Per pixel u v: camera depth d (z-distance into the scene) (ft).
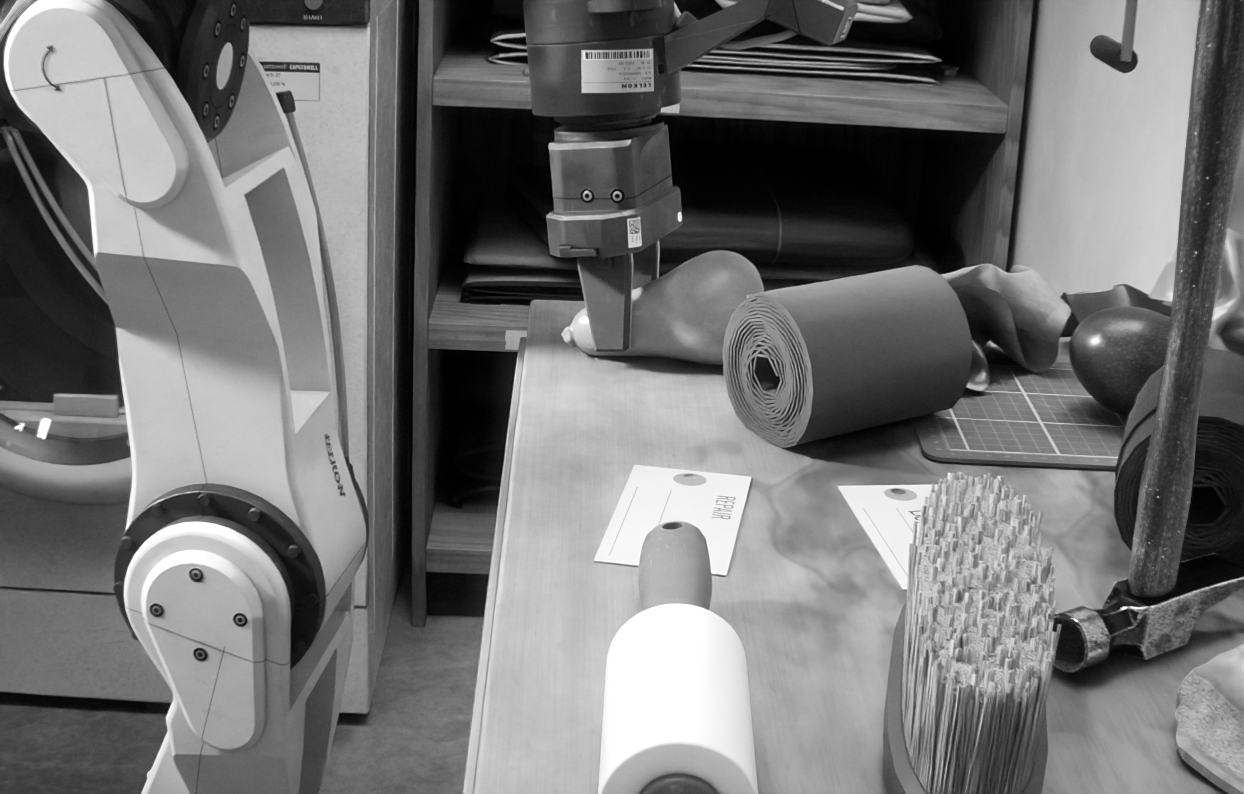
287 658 3.741
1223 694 2.193
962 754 1.879
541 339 3.648
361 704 7.223
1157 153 5.694
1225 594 2.465
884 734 2.155
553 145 3.378
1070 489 3.003
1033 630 1.985
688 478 2.978
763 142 9.230
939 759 1.901
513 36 7.682
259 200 3.861
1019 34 7.282
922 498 2.930
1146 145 5.812
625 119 3.367
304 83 6.383
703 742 1.845
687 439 3.149
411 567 8.746
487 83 7.337
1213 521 2.655
